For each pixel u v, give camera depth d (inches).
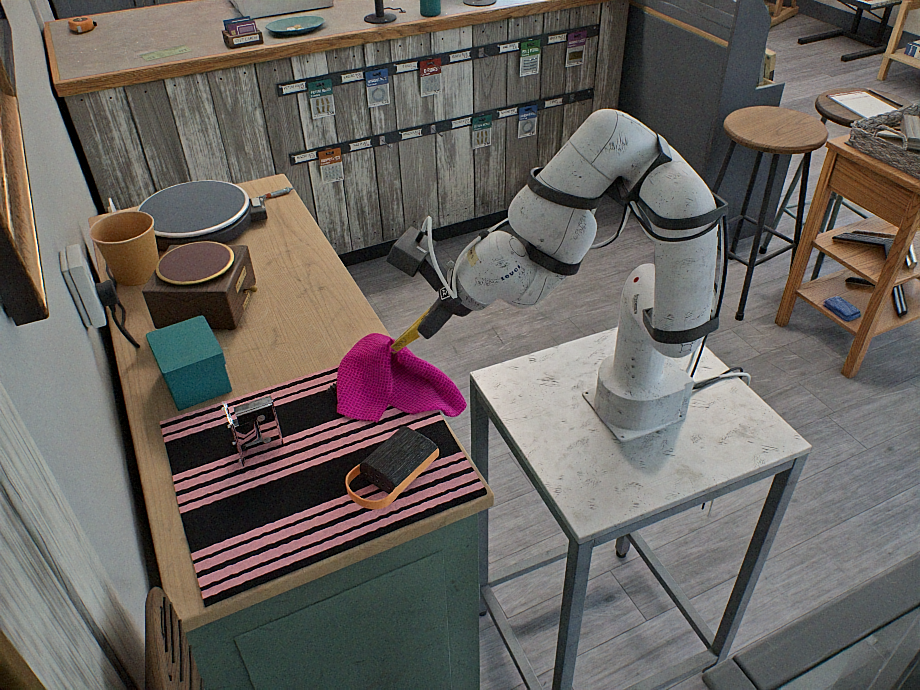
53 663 13.61
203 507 41.82
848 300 100.85
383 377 47.36
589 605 74.20
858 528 80.56
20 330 28.92
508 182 122.26
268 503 41.95
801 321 107.65
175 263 53.32
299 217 65.96
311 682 45.99
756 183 117.82
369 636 45.92
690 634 71.70
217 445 45.35
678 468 46.98
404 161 111.49
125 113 90.76
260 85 95.96
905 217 84.02
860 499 83.48
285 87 97.17
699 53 105.21
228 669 41.66
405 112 107.02
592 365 54.47
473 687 56.68
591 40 113.95
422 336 42.92
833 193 117.51
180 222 61.67
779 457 47.53
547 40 110.16
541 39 109.63
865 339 94.06
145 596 37.56
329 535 40.25
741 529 80.72
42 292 28.60
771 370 99.86
